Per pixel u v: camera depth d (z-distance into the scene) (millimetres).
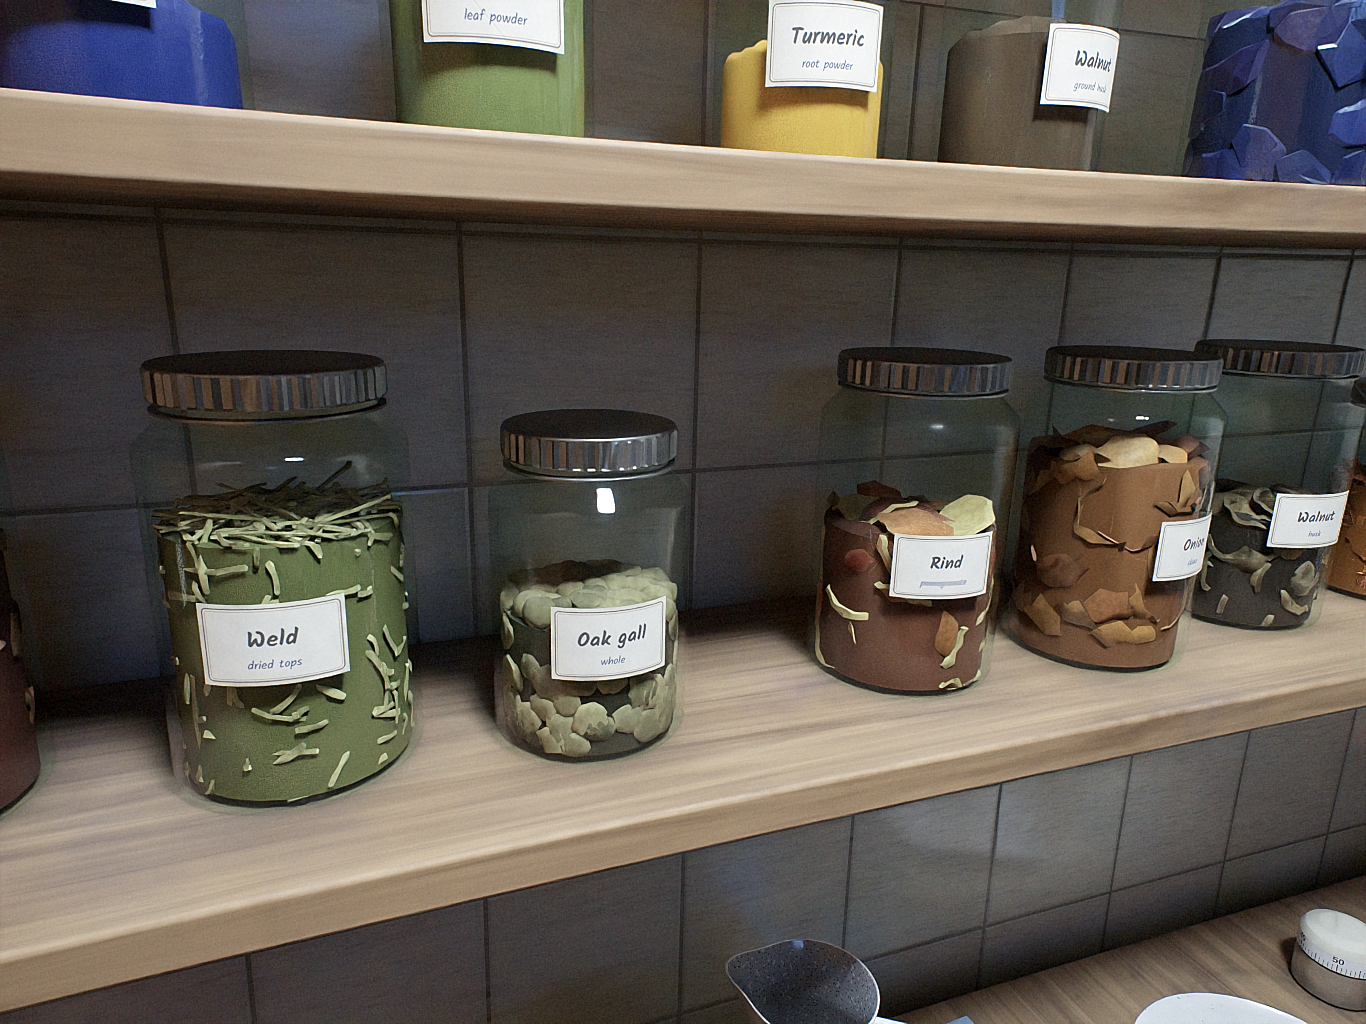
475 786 427
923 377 479
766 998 638
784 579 672
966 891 829
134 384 491
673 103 555
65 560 501
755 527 652
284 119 289
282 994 612
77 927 337
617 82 540
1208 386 526
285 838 388
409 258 523
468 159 311
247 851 379
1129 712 515
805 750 465
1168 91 683
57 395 480
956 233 508
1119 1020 804
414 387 542
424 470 557
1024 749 483
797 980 648
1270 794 955
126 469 500
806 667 559
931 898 815
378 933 626
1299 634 633
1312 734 955
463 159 310
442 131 306
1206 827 931
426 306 533
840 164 360
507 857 386
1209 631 633
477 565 584
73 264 468
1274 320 783
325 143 295
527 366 563
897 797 459
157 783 425
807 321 625
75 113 270
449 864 377
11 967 326
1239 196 438
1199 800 916
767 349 619
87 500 497
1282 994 841
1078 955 910
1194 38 679
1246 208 442
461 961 656
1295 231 457
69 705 495
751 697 519
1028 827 837
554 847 394
